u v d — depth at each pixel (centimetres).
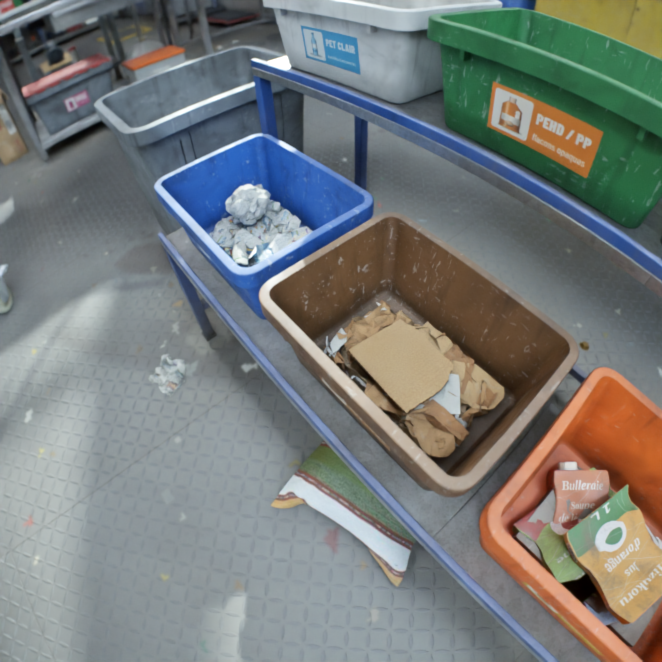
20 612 72.9
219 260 63.2
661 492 46.3
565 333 52.0
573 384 109.0
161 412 109.1
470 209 158.5
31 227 169.3
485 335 64.0
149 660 69.9
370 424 47.8
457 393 61.7
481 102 48.9
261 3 358.8
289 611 78.2
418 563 83.7
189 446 103.0
